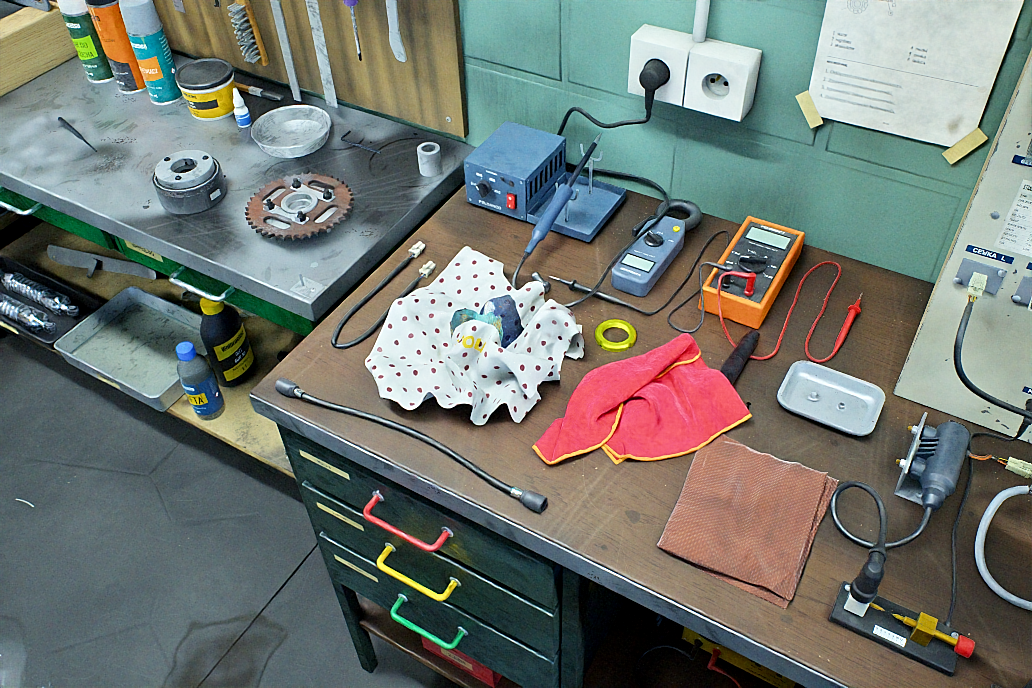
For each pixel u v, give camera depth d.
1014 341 0.981
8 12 2.009
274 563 1.953
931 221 1.212
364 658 1.724
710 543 0.958
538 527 0.999
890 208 1.231
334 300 1.341
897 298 1.242
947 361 1.044
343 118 1.643
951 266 0.963
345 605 1.577
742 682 1.532
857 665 0.875
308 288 1.310
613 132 1.395
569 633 1.166
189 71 1.632
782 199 1.312
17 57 1.738
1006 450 1.052
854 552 0.963
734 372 1.125
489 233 1.374
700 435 1.073
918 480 0.998
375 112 1.649
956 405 1.077
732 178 1.334
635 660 1.565
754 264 1.233
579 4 1.281
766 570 0.941
